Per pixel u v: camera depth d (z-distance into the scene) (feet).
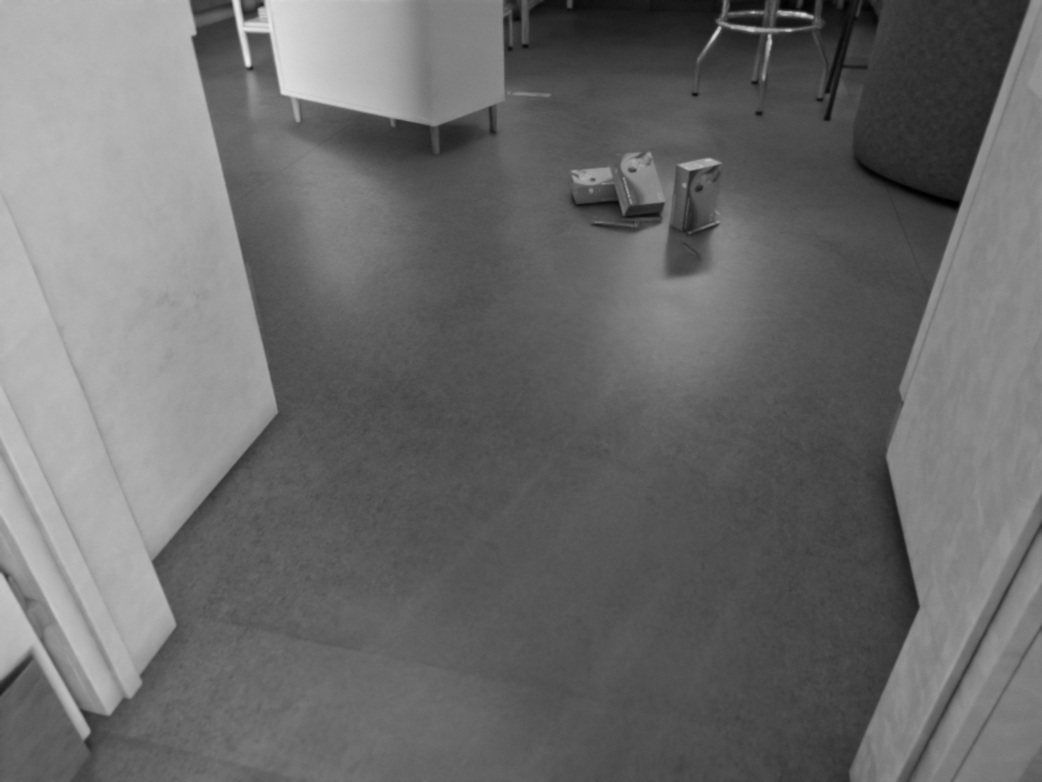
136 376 3.640
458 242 7.144
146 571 3.335
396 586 3.786
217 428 4.339
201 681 3.360
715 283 6.429
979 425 3.127
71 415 2.806
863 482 4.389
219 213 4.098
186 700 3.286
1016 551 1.806
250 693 3.310
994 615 1.930
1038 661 1.860
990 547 2.004
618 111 10.726
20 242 2.502
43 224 3.019
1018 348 2.863
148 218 3.581
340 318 5.983
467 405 5.026
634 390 5.155
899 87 7.762
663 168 8.780
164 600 3.485
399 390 5.172
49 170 3.014
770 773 3.010
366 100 9.402
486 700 3.273
